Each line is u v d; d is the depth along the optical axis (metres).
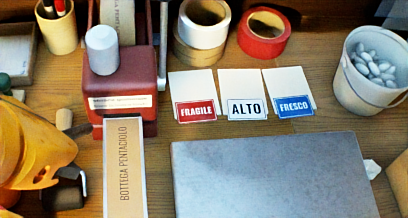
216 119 0.751
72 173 0.425
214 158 0.632
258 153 0.642
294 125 0.763
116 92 0.599
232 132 0.745
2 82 0.673
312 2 0.878
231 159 0.633
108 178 0.599
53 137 0.389
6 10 0.795
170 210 0.661
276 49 0.818
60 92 0.757
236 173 0.622
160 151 0.713
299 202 0.606
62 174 0.412
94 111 0.632
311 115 0.778
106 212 0.573
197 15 0.813
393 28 0.926
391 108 0.804
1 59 0.777
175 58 0.820
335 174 0.634
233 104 0.771
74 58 0.800
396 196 0.694
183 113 0.752
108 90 0.595
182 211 0.584
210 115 0.754
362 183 0.630
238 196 0.603
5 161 0.300
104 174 0.603
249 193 0.607
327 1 0.880
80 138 0.712
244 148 0.645
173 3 0.842
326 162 0.644
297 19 0.907
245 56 0.838
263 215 0.591
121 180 0.599
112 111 0.638
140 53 0.628
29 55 0.758
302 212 0.598
